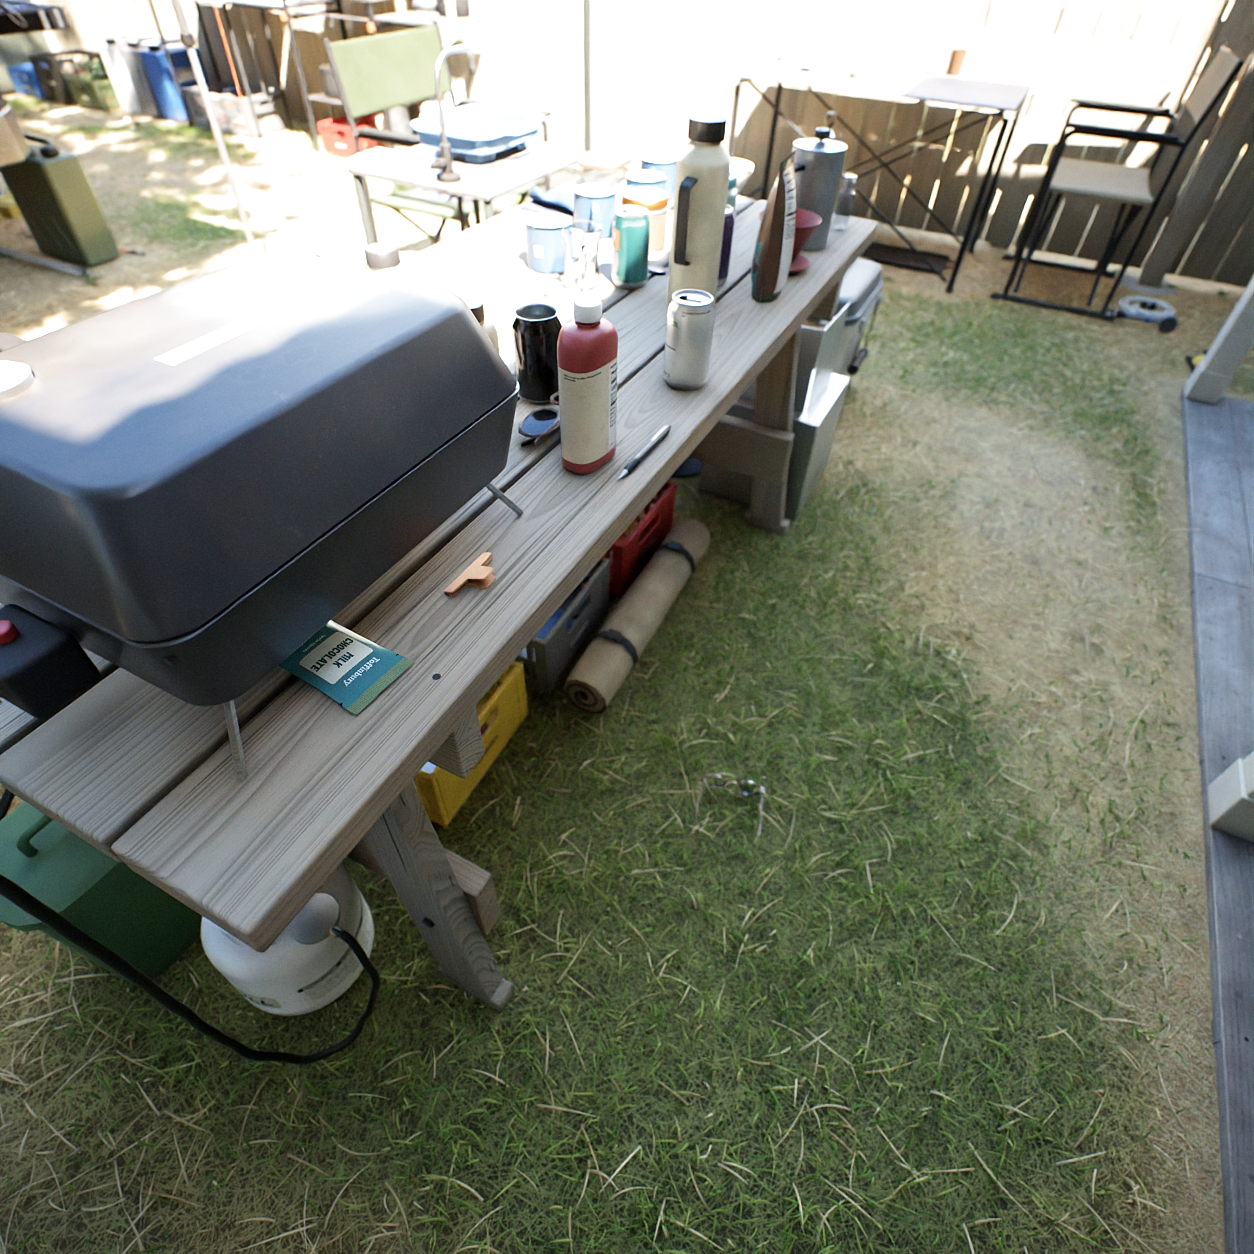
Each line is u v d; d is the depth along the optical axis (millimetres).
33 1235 942
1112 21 3047
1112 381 2731
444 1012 1144
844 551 1986
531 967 1195
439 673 663
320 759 594
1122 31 3052
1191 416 2560
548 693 1580
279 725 617
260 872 525
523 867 1319
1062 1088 1100
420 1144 1010
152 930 1102
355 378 546
